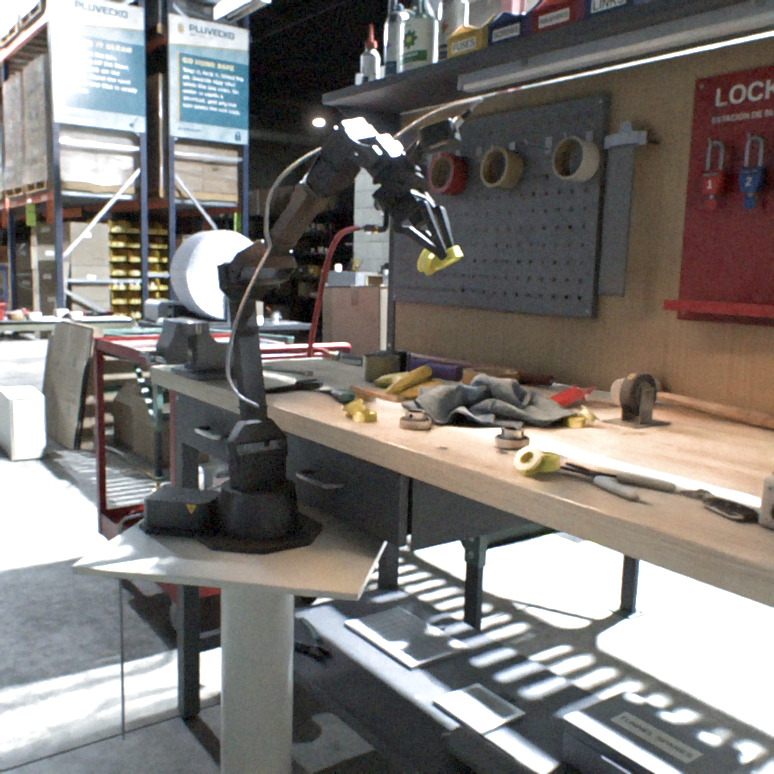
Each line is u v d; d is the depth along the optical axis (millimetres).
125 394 5119
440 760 1574
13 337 11581
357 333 2969
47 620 2629
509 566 3219
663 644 2581
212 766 1895
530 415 1352
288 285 13505
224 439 1745
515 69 1659
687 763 1434
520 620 2728
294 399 1566
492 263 1990
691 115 1552
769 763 1967
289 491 1336
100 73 9801
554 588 3010
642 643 2584
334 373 1952
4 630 2551
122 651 1447
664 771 1409
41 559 3155
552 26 1512
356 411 1384
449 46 1744
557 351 1860
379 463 1231
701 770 1415
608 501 932
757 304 1465
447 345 2170
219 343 1835
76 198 10892
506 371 1710
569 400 1560
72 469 4500
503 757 1491
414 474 1162
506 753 1560
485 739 1606
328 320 3407
